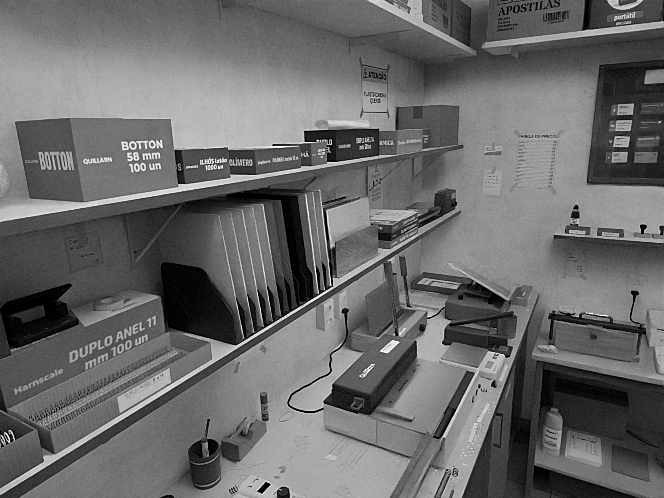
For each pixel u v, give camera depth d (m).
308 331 1.783
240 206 1.036
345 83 1.842
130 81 1.013
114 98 0.984
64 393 0.811
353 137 1.525
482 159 2.561
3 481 0.623
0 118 0.802
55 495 0.957
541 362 2.082
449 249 2.779
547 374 2.606
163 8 1.068
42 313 0.897
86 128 0.715
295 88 1.550
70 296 0.942
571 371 2.029
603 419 2.368
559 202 2.415
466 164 2.611
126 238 1.043
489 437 1.671
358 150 1.565
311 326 1.799
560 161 2.368
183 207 1.080
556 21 2.020
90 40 0.926
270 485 1.086
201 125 1.204
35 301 0.804
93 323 0.860
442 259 2.816
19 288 0.856
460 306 2.168
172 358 0.946
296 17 1.470
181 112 1.143
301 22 1.540
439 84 2.584
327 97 1.734
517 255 2.586
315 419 1.495
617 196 2.278
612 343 1.989
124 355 0.910
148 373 0.901
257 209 1.062
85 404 0.803
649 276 2.288
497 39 2.159
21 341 0.769
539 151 2.406
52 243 0.900
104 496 1.060
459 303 2.171
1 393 0.736
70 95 0.902
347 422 1.387
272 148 1.137
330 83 1.743
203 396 1.311
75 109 0.913
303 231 1.249
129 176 0.792
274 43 1.431
